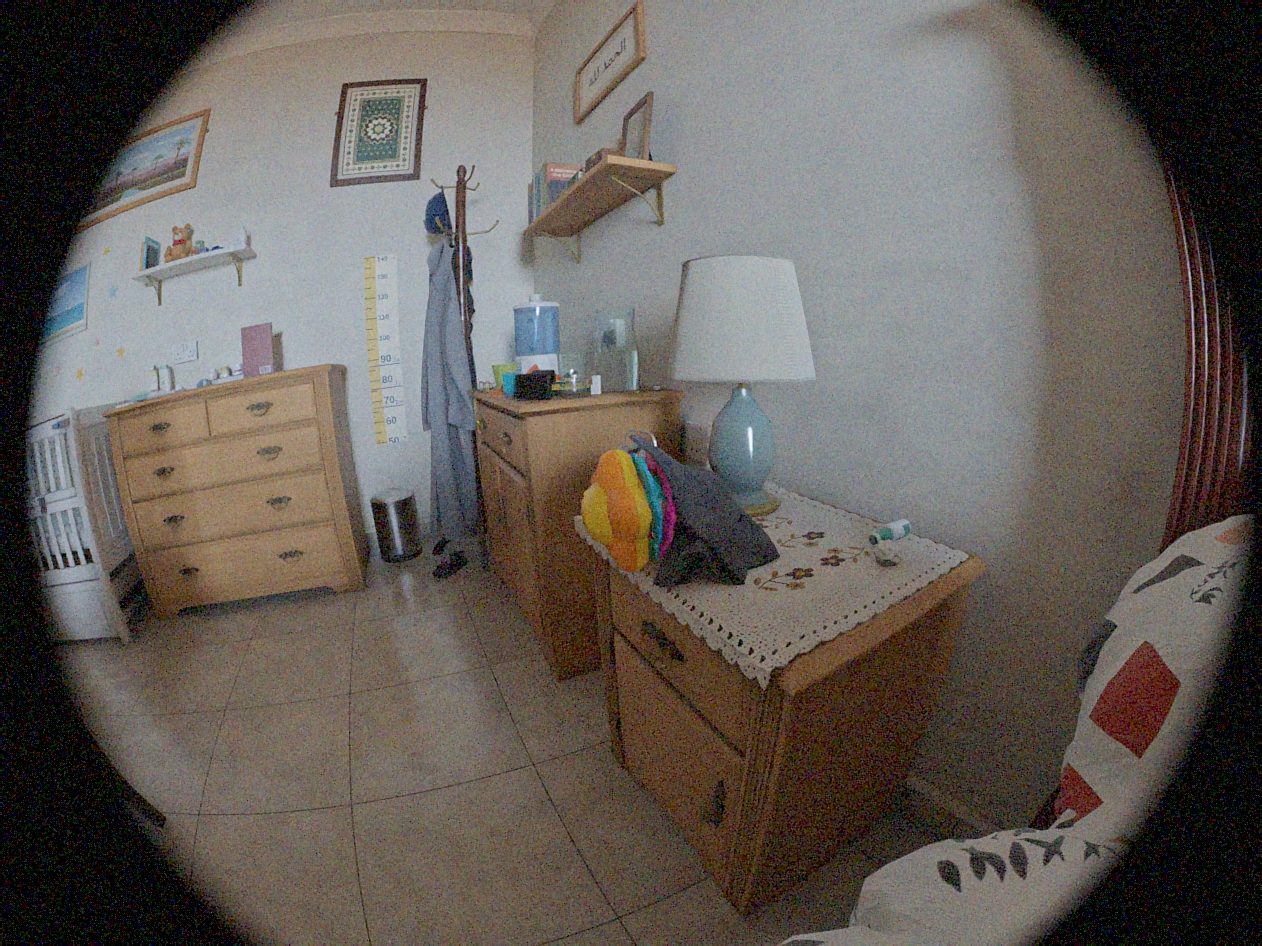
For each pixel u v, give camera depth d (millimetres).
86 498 934
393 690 1162
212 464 1352
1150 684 110
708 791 596
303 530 1581
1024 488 526
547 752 982
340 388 1853
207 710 905
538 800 840
